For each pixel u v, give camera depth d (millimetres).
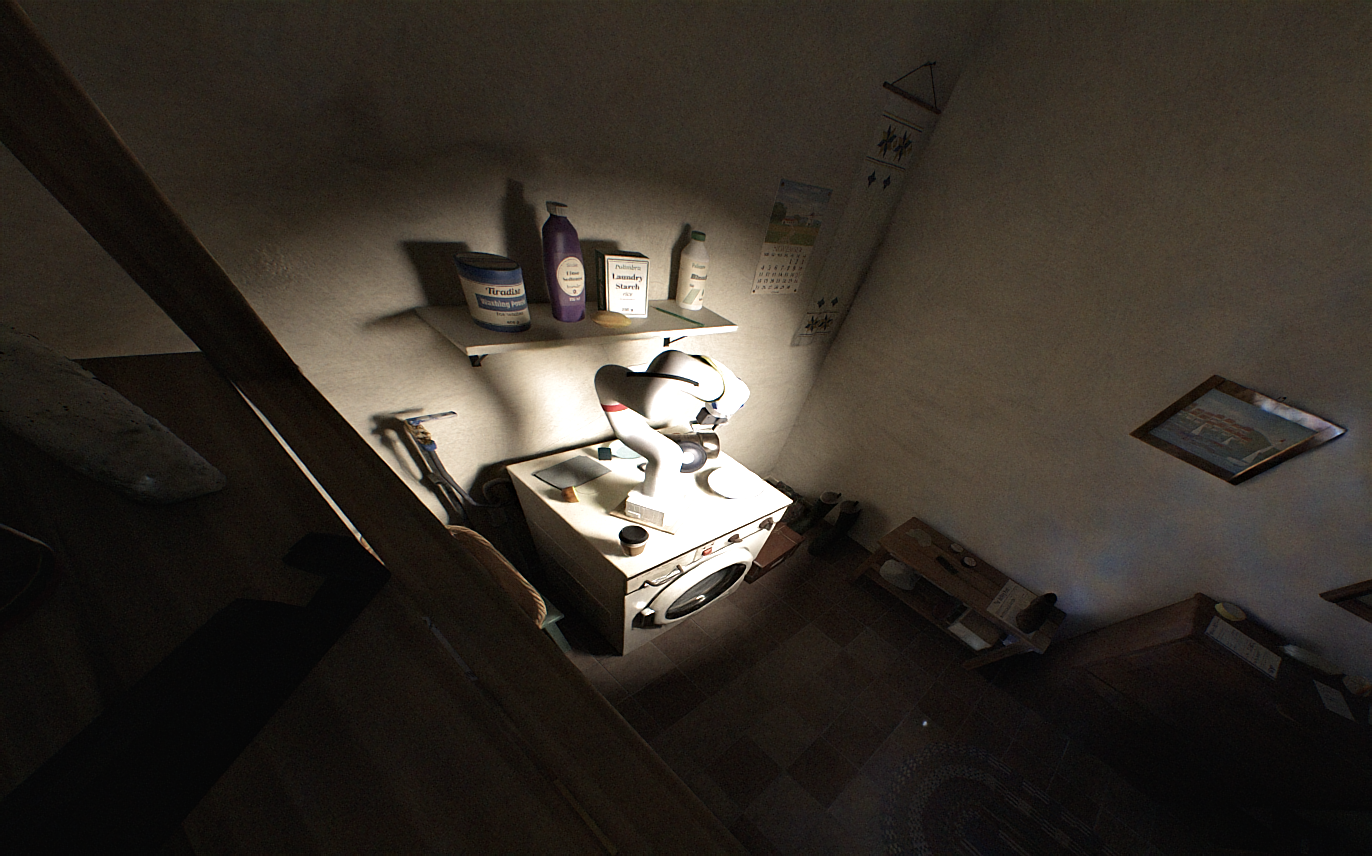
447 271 798
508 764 150
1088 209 1146
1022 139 1152
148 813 112
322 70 547
